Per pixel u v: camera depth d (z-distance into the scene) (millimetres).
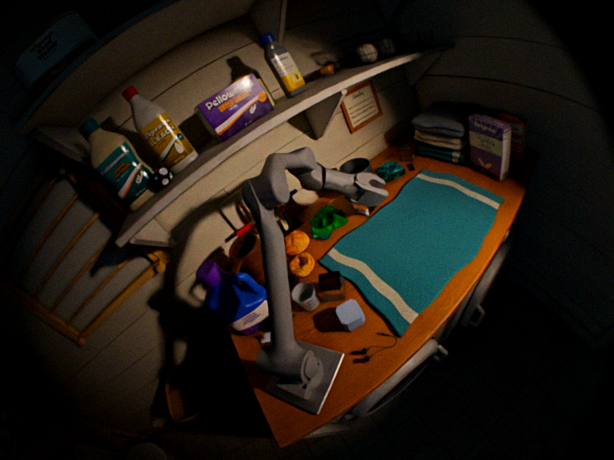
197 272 534
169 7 238
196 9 302
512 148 449
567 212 376
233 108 475
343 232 752
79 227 611
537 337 606
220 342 1101
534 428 331
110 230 668
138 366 1031
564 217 402
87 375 922
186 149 505
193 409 1038
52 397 882
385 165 811
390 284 537
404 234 607
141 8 348
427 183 679
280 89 668
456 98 664
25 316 631
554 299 572
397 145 934
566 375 333
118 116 520
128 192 478
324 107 623
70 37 212
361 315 486
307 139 806
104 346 884
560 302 525
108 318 829
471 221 494
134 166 462
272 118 439
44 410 816
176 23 323
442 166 692
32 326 664
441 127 604
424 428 759
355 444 890
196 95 586
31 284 591
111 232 672
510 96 399
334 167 914
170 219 756
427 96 808
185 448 1274
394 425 860
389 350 436
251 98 479
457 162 644
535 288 709
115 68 351
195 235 825
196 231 819
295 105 440
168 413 1342
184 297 939
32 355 713
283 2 356
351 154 913
